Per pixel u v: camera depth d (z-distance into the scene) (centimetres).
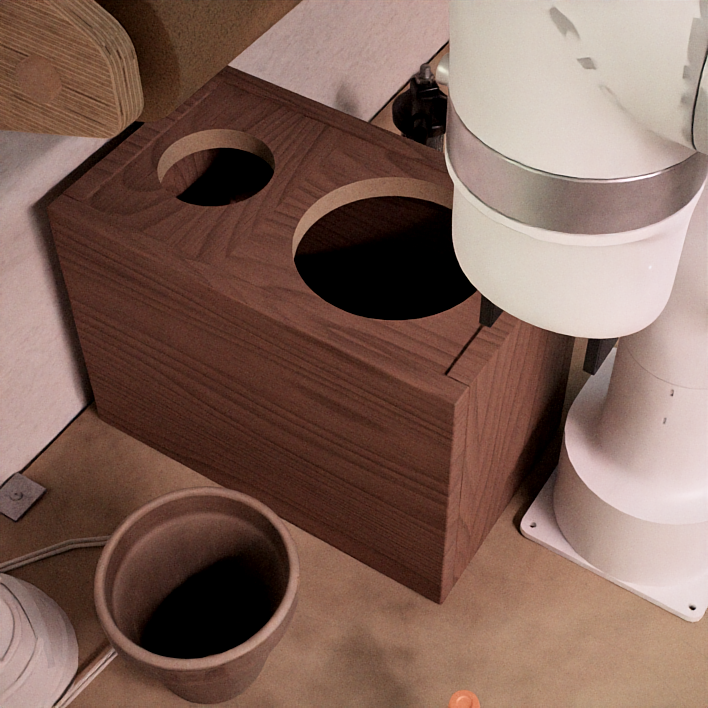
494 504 81.8
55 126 62.4
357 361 67.5
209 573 77.2
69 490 85.4
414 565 78.5
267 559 74.0
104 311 78.9
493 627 79.2
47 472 86.4
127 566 72.7
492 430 73.8
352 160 78.3
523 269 38.0
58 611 77.7
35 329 82.0
